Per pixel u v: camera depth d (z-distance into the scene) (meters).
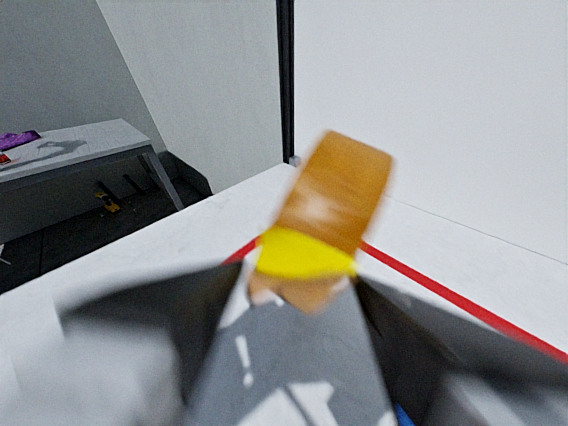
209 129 1.119
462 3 0.239
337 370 0.201
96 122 1.665
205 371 0.054
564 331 0.219
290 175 0.553
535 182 0.269
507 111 0.256
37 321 0.257
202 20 0.698
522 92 0.240
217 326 0.060
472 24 0.242
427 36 0.274
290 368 0.205
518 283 0.266
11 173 0.845
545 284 0.263
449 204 0.360
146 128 1.942
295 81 0.471
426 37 0.276
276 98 0.633
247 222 0.397
